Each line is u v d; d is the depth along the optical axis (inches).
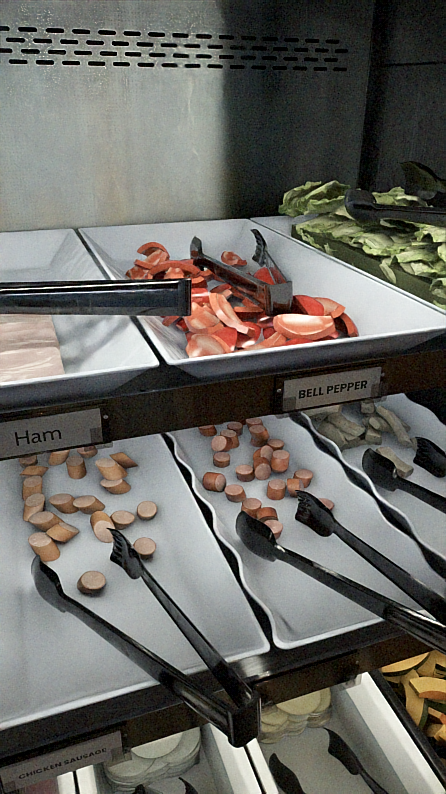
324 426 30.67
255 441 29.94
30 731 16.89
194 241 26.67
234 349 19.30
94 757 16.60
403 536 22.37
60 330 20.69
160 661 16.07
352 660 18.94
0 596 20.13
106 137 30.02
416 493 25.00
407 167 26.23
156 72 29.52
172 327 21.05
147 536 24.04
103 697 16.10
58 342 18.08
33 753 15.95
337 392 17.78
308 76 32.05
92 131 29.69
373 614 20.52
